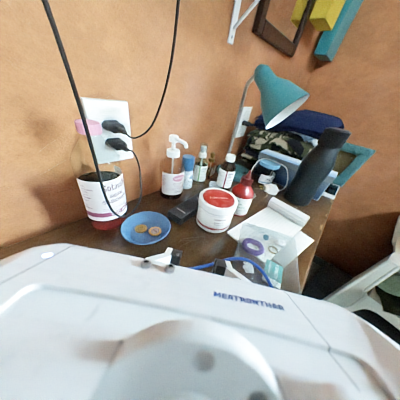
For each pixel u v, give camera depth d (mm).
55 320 64
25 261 88
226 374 51
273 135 731
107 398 52
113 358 54
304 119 659
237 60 552
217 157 740
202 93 503
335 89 1088
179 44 389
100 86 316
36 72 258
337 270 1165
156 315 74
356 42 988
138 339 54
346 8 841
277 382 61
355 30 979
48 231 345
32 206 327
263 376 52
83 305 72
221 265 149
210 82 507
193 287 94
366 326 98
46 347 53
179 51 396
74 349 54
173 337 51
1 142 265
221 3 424
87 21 273
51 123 291
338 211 1301
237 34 504
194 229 408
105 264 97
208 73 487
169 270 102
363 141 1092
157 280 93
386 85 974
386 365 78
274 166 607
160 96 409
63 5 252
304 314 96
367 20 949
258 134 761
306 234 461
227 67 532
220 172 557
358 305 907
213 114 584
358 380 71
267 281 310
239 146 851
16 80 249
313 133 649
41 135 290
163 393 52
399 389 70
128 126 376
